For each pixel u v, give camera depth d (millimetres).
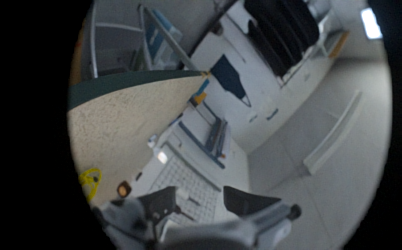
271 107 1765
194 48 1569
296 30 857
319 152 810
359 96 526
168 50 695
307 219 468
